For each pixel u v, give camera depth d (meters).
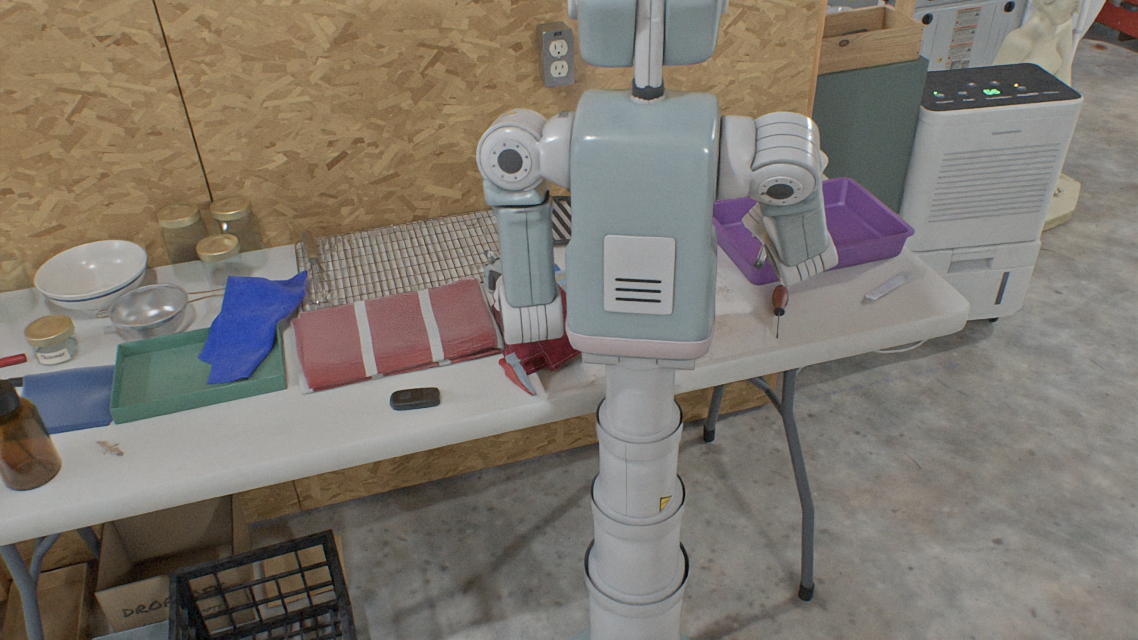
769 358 1.507
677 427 1.260
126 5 1.526
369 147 1.776
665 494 1.309
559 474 2.326
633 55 1.016
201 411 1.436
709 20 0.964
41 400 1.462
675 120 1.002
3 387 1.254
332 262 1.734
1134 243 3.085
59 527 1.300
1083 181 3.428
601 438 1.267
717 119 1.015
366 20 1.643
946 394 2.520
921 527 2.156
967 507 2.200
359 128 1.749
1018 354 2.646
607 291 1.084
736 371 1.502
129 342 1.532
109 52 1.558
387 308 1.601
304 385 1.463
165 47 1.578
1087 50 4.428
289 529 2.213
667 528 1.328
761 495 2.249
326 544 1.904
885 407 2.486
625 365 1.170
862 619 1.964
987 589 2.015
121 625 1.905
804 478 1.906
